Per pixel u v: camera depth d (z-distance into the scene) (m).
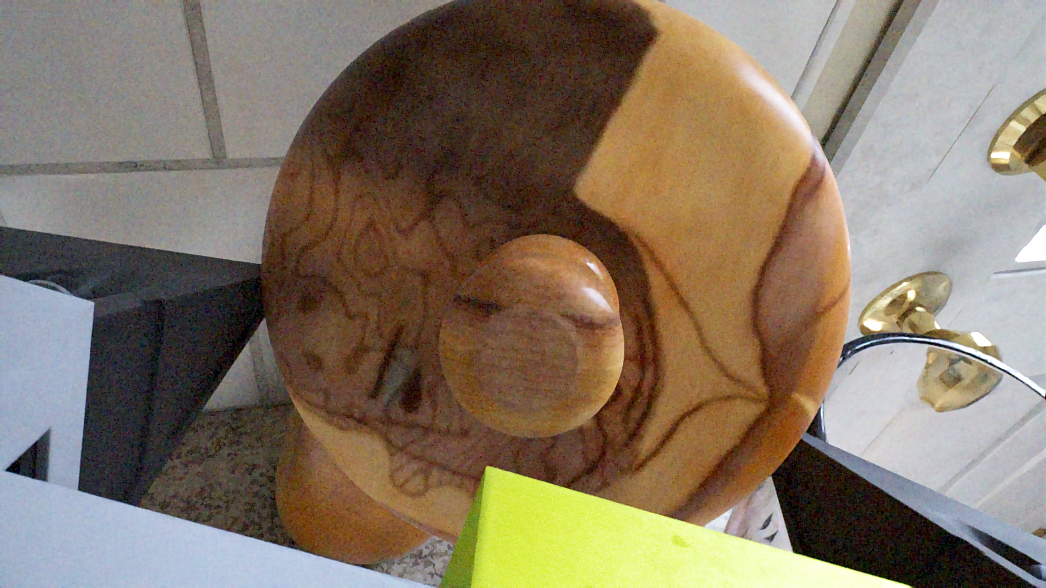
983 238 0.437
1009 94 0.348
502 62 0.094
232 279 0.101
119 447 0.078
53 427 0.060
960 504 0.109
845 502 0.107
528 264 0.076
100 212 0.256
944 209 0.404
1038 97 0.351
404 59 0.096
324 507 0.265
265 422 0.359
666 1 0.252
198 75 0.230
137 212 0.260
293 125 0.250
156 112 0.234
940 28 0.281
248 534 0.320
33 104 0.222
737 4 0.259
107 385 0.068
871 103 0.305
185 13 0.215
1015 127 0.359
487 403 0.077
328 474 0.265
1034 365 0.603
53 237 0.090
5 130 0.226
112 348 0.067
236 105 0.240
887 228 0.371
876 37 0.297
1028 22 0.290
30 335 0.054
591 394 0.076
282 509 0.282
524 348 0.075
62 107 0.225
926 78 0.299
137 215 0.261
